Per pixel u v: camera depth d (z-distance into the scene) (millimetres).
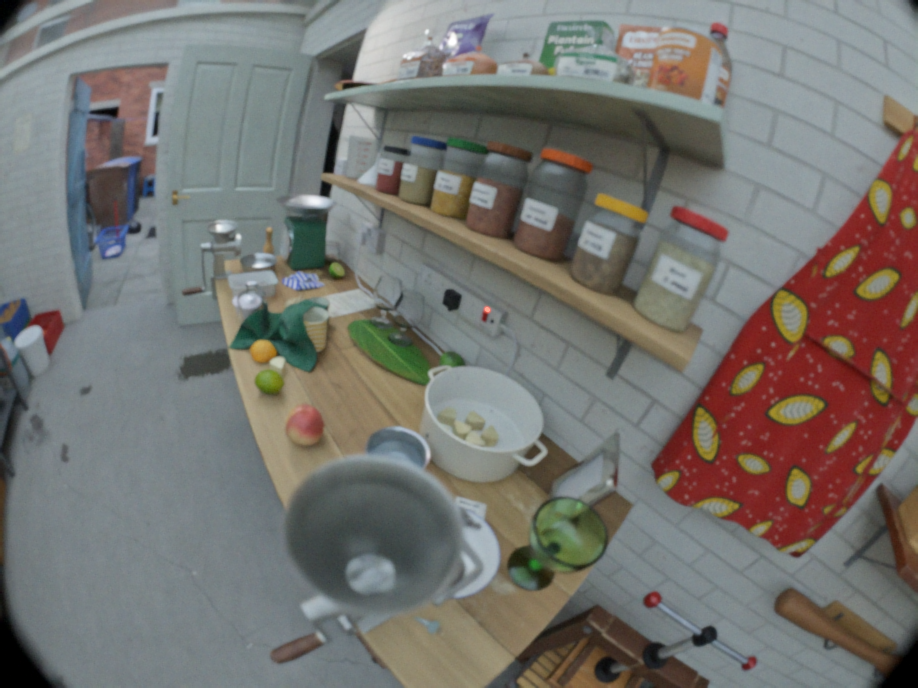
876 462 203
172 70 1215
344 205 1380
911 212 127
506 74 486
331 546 240
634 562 621
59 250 1108
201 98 1277
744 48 298
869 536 191
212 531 911
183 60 1043
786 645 255
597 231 442
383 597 220
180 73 1082
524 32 605
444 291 922
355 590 230
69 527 472
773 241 372
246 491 1144
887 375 199
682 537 532
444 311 985
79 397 997
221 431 1356
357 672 651
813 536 278
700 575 490
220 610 652
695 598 491
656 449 577
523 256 546
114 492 770
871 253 206
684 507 531
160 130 1408
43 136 613
